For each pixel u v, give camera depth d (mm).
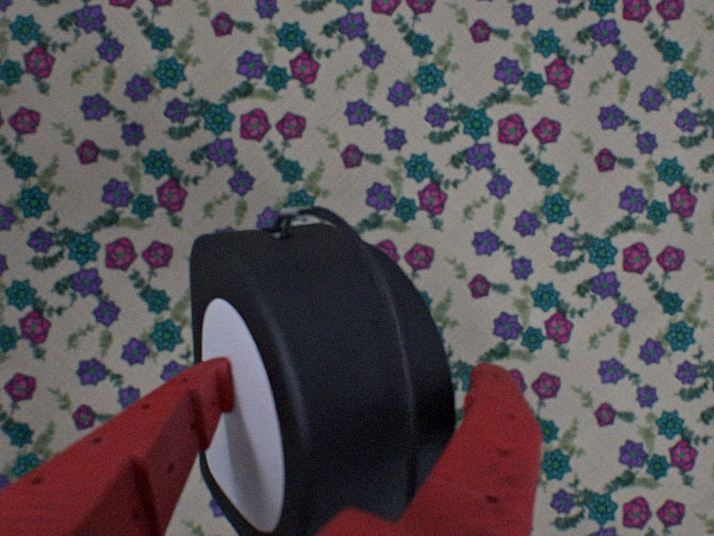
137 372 256
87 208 256
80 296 255
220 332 114
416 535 51
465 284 264
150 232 257
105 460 78
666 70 269
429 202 263
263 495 103
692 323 268
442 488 70
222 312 111
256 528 110
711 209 269
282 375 87
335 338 92
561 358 265
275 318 90
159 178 258
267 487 101
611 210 267
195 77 259
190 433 97
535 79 267
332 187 261
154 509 82
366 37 263
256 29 261
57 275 255
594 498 265
